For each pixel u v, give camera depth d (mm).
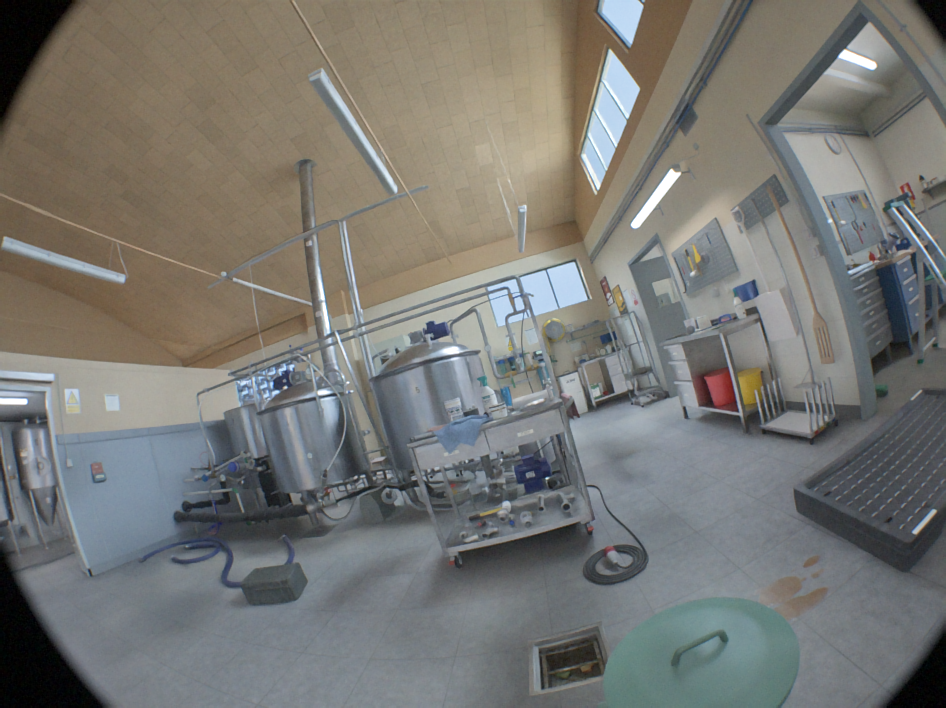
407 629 1173
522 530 1739
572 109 4526
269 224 4866
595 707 567
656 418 3757
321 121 3626
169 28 1397
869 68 1437
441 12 2705
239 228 4657
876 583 408
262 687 683
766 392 2389
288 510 2668
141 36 1233
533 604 1215
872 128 2261
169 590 1379
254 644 979
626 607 1001
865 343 1317
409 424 2814
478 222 6275
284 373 3491
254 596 1398
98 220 2803
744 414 2168
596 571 1314
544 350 3330
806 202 1454
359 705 675
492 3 2716
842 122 2380
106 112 1642
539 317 6554
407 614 1303
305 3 2036
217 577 1736
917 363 1308
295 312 6772
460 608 1300
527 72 3798
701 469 1963
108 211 2828
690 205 2809
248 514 2694
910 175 1935
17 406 1516
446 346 3120
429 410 2807
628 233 4460
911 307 1487
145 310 5121
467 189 5574
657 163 3077
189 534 2837
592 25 2851
